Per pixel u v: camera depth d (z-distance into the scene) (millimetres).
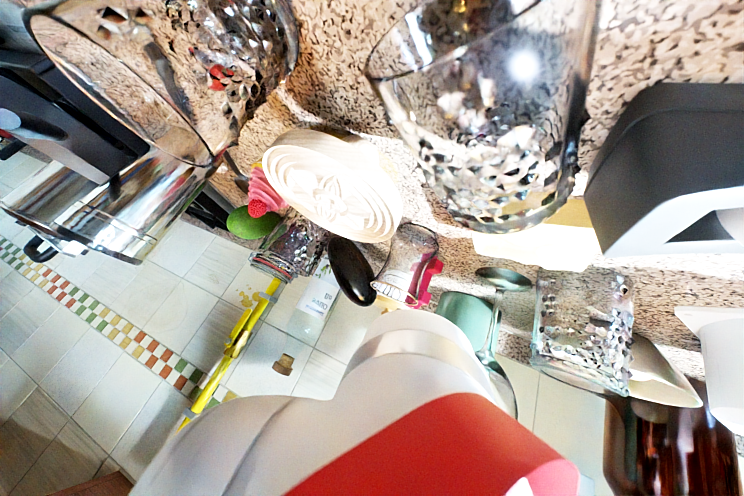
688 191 86
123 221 279
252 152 324
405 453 63
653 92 108
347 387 99
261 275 673
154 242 313
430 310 559
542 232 187
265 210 290
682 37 97
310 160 165
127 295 697
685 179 87
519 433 73
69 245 559
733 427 225
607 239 119
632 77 113
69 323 677
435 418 72
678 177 89
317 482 58
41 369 623
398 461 61
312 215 243
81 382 594
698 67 102
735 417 203
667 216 96
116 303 689
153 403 551
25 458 530
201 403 507
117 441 523
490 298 408
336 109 202
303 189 204
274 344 580
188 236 774
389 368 97
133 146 409
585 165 156
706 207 91
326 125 223
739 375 192
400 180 245
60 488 496
